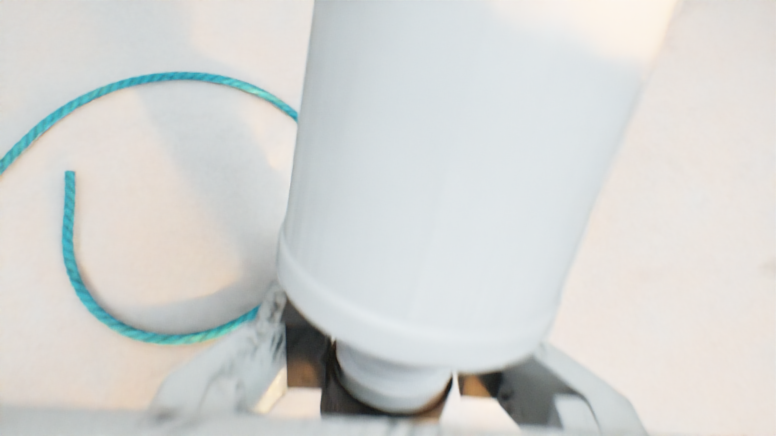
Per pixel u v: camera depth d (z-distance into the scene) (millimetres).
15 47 342
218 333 265
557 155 70
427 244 73
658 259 333
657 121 396
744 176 380
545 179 71
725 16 476
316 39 77
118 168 309
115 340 261
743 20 476
